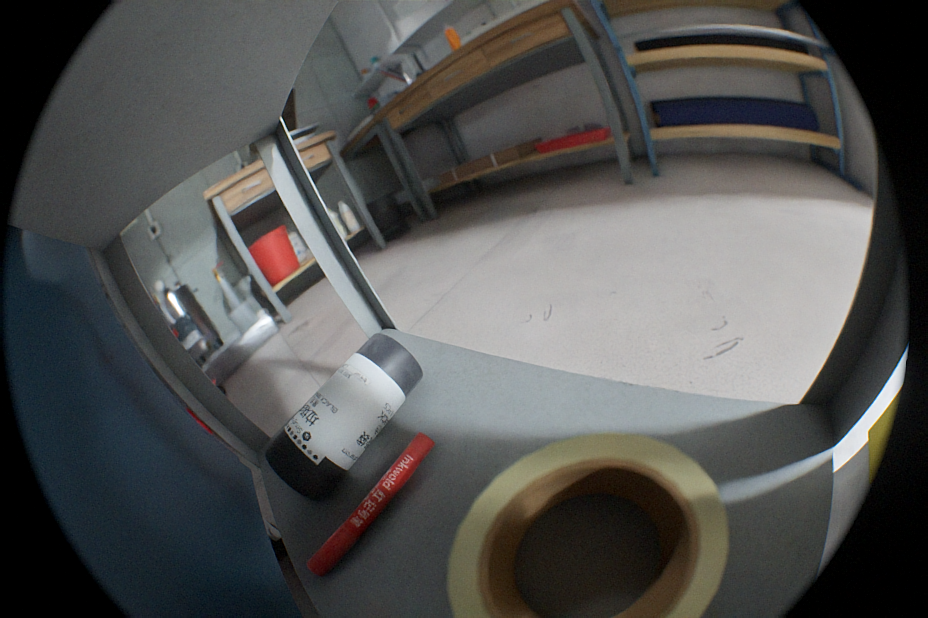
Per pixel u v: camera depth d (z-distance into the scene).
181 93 0.064
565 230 0.687
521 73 0.950
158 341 0.154
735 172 0.534
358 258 1.668
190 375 0.182
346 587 0.089
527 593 0.069
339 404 0.172
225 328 1.356
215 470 0.167
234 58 0.075
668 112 0.672
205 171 1.107
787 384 0.112
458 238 1.035
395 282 0.904
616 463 0.077
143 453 0.078
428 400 0.218
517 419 0.168
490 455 0.152
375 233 1.486
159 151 0.089
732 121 0.472
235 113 0.136
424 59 1.437
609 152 1.233
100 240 0.077
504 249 0.746
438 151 2.002
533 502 0.092
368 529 0.128
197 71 0.060
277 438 0.152
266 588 0.080
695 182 0.603
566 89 1.124
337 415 0.167
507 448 0.152
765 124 0.344
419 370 0.221
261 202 1.092
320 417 0.163
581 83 1.044
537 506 0.097
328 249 0.305
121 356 0.110
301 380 0.597
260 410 0.551
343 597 0.081
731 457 0.068
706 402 0.103
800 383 0.097
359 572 0.099
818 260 0.136
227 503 0.141
